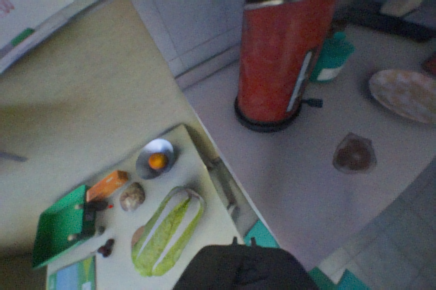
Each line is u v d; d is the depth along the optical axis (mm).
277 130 259
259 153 252
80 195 492
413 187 759
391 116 222
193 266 79
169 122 529
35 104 256
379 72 257
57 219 472
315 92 293
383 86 249
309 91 298
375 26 353
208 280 63
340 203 181
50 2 165
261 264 77
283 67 150
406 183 169
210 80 417
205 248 107
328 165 211
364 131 222
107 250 353
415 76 233
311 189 200
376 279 608
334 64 252
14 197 388
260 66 159
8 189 354
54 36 202
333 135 233
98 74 285
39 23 174
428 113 198
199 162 451
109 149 473
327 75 277
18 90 222
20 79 213
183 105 497
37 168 367
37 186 414
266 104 208
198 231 344
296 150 237
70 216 464
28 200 434
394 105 224
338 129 237
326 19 112
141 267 229
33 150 323
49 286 342
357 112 243
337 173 201
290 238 176
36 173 377
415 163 177
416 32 286
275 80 167
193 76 406
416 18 286
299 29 115
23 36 161
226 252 97
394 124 214
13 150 291
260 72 166
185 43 330
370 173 189
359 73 290
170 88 413
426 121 185
